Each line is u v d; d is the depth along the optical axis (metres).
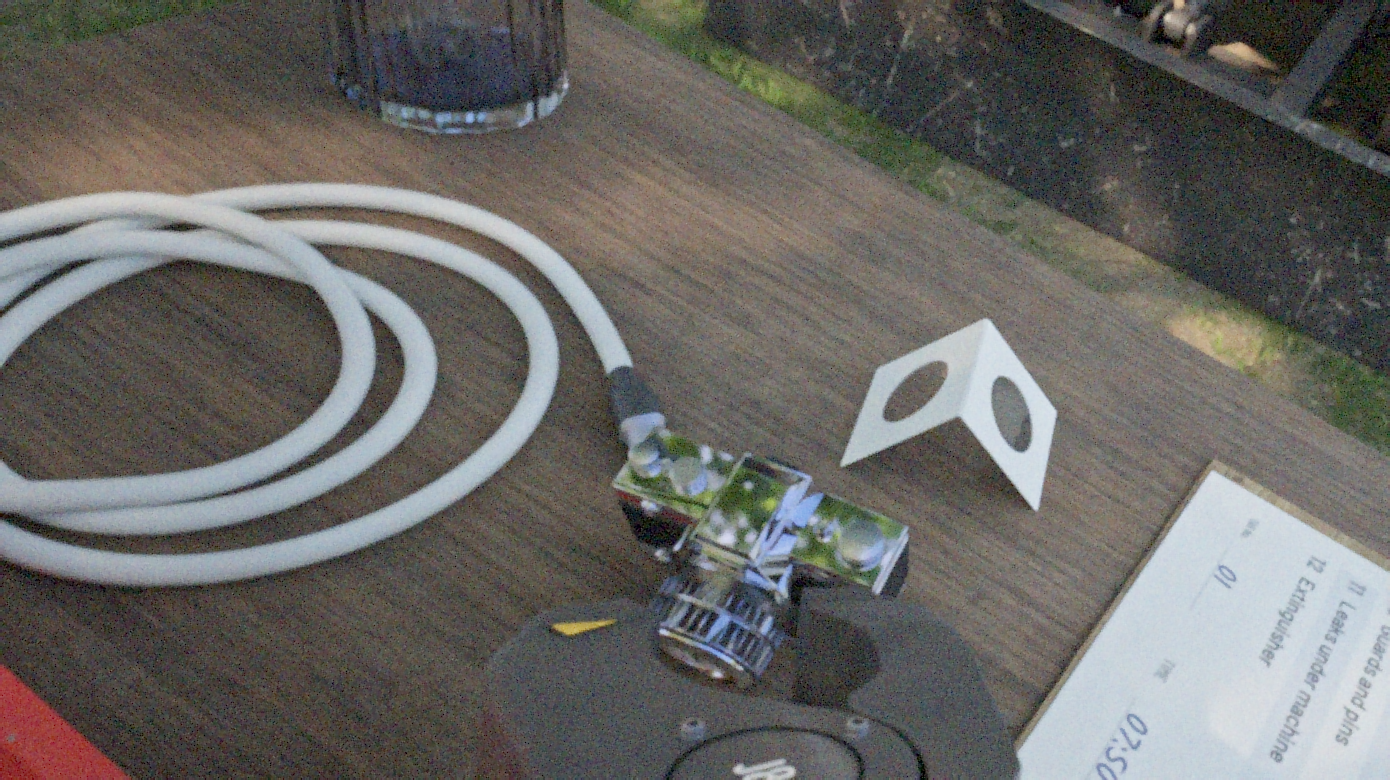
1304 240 1.927
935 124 2.051
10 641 0.300
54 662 0.299
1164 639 0.389
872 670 0.221
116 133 0.432
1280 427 0.492
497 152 0.480
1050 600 0.395
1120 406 0.473
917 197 0.537
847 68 2.067
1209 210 1.957
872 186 0.534
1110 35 1.848
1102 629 0.386
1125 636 0.386
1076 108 1.967
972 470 0.427
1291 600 0.417
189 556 0.320
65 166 0.414
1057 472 0.438
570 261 0.447
